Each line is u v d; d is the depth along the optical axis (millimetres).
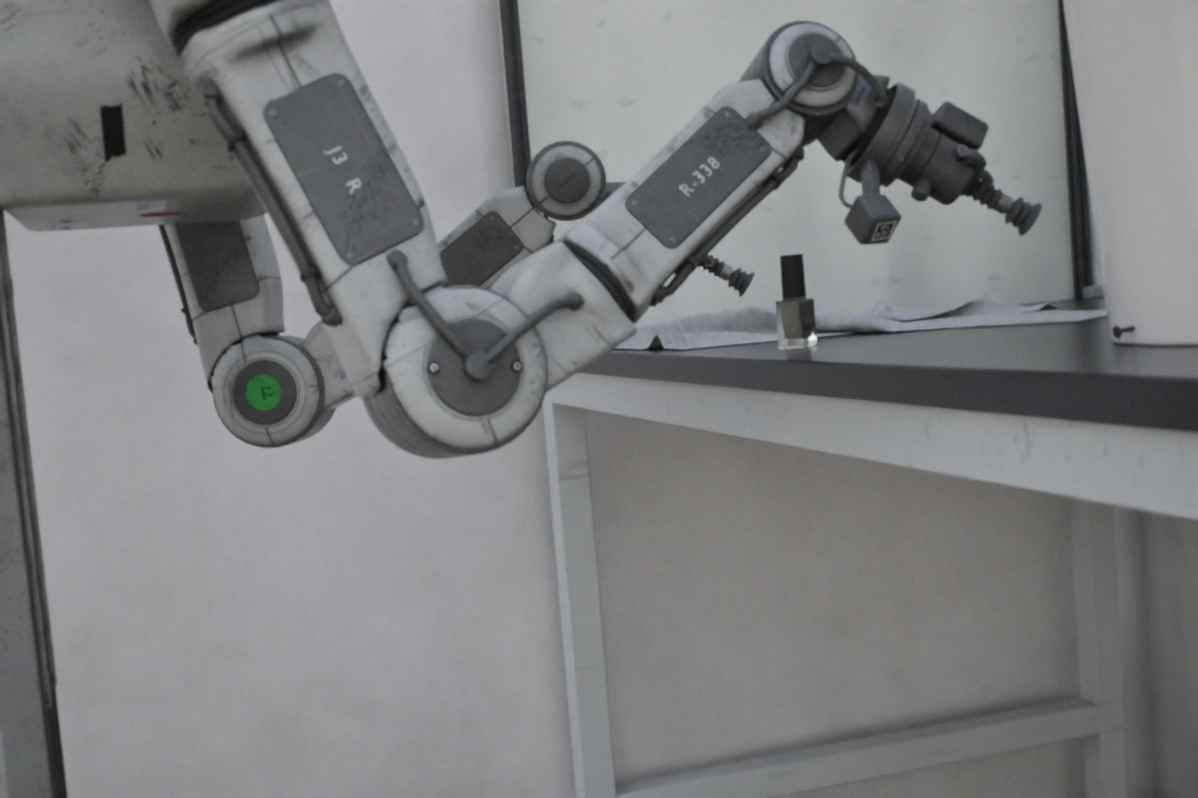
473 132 1798
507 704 1848
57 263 1646
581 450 1768
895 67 1947
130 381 1679
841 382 952
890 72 1944
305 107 756
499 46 1803
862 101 891
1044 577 2109
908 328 1364
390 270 767
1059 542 2115
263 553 1738
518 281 801
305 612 1758
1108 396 679
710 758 1946
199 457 1708
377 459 1778
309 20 754
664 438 1902
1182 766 2123
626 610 1896
